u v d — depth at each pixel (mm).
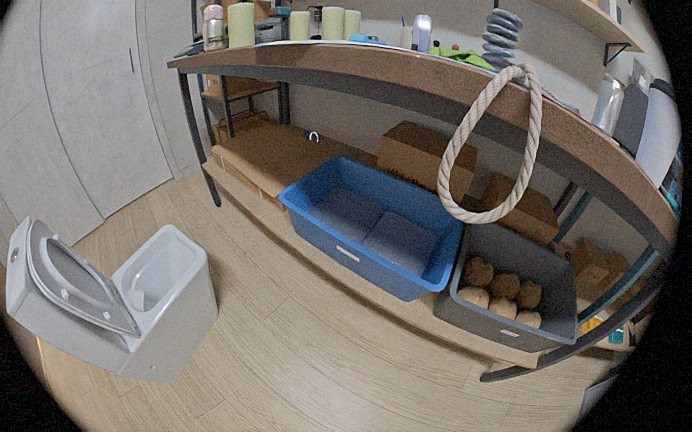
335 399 417
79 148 661
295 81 327
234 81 1126
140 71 893
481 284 440
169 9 803
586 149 77
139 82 920
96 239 773
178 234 603
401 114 958
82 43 436
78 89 541
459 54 366
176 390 316
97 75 632
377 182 712
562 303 234
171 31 901
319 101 1248
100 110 739
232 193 828
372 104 1034
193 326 496
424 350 555
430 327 400
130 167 1058
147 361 262
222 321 642
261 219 721
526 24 391
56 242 176
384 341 614
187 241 586
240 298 748
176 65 587
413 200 645
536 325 248
